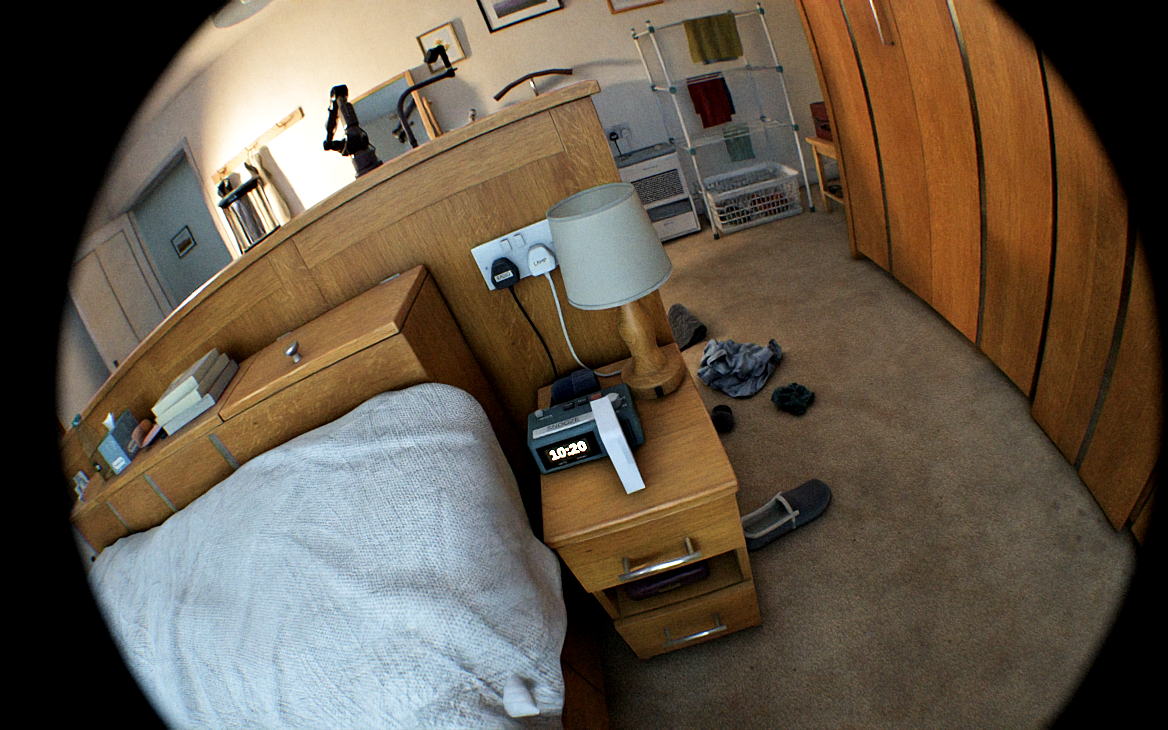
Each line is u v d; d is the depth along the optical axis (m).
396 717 0.397
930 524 1.029
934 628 0.832
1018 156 0.786
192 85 1.793
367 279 0.848
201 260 3.926
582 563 0.752
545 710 0.495
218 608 0.455
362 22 1.945
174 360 0.849
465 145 0.738
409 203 0.780
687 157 2.744
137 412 0.901
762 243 2.401
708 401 1.645
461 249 0.846
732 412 1.571
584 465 0.803
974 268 1.194
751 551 1.174
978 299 1.230
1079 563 0.727
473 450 0.612
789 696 0.858
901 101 1.165
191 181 3.393
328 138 1.792
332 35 1.944
